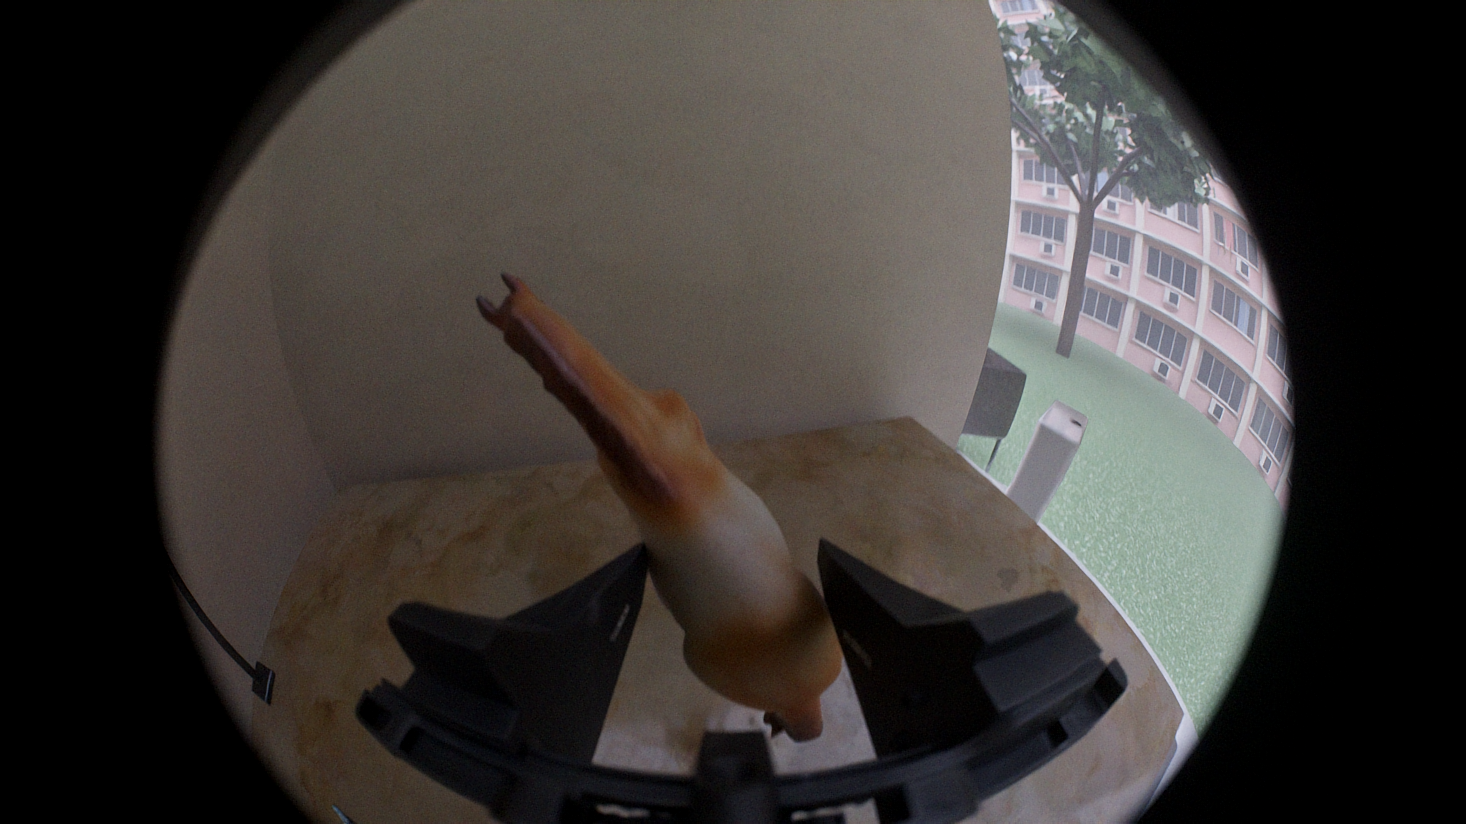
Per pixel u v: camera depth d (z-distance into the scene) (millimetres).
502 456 579
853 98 420
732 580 99
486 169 351
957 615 56
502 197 382
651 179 436
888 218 554
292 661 125
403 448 503
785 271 562
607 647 82
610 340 541
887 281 620
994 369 1572
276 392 292
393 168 281
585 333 524
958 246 618
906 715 54
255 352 218
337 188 240
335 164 212
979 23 293
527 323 92
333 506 388
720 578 99
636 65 330
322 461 435
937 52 363
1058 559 357
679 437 113
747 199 486
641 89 355
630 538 437
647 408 111
